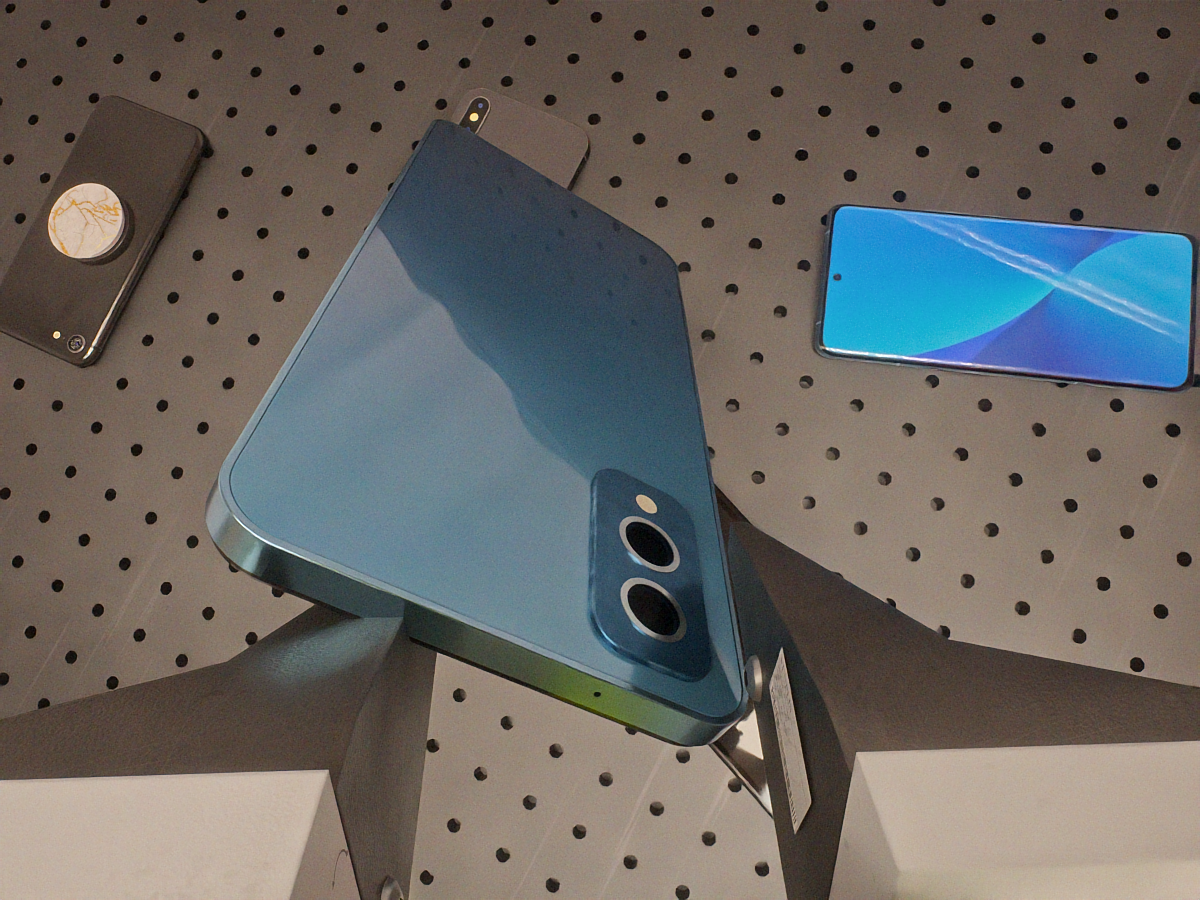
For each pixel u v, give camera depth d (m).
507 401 0.144
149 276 0.444
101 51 0.468
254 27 0.461
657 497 0.146
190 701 0.085
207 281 0.440
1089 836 0.066
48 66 0.470
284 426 0.110
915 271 0.392
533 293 0.180
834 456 0.405
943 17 0.422
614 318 0.194
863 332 0.390
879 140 0.415
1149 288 0.382
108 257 0.439
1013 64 0.414
